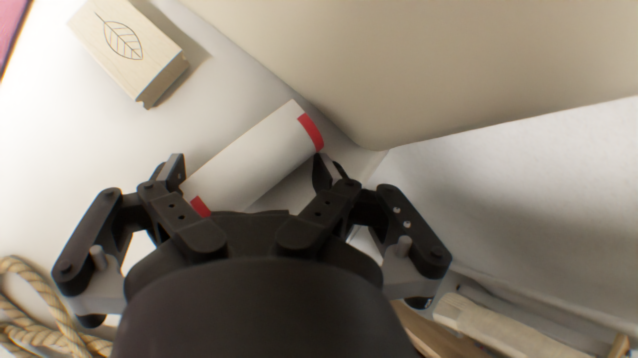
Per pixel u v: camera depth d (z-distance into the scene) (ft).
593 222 0.925
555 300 1.116
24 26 0.412
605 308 1.376
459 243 2.648
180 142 0.548
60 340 0.393
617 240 0.855
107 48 0.418
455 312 0.758
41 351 0.415
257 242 0.306
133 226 0.361
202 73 0.560
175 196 0.329
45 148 0.454
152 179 0.421
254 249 0.295
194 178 0.465
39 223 0.446
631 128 0.502
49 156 0.458
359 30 0.307
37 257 0.439
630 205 0.677
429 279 0.309
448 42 0.236
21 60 0.419
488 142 1.099
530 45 0.171
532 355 0.472
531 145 0.913
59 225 0.464
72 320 0.458
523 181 1.127
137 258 0.517
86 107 0.486
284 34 0.417
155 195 0.353
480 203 1.624
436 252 0.309
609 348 1.355
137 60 0.437
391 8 0.248
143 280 0.227
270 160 0.491
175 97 0.545
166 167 0.436
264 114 0.595
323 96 0.529
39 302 0.431
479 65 0.228
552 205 1.087
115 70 0.425
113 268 0.253
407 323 0.856
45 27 0.437
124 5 0.423
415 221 0.373
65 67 0.465
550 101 0.196
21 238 0.426
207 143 0.563
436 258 0.307
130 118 0.518
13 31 0.385
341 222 0.384
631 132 0.510
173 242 0.283
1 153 0.408
